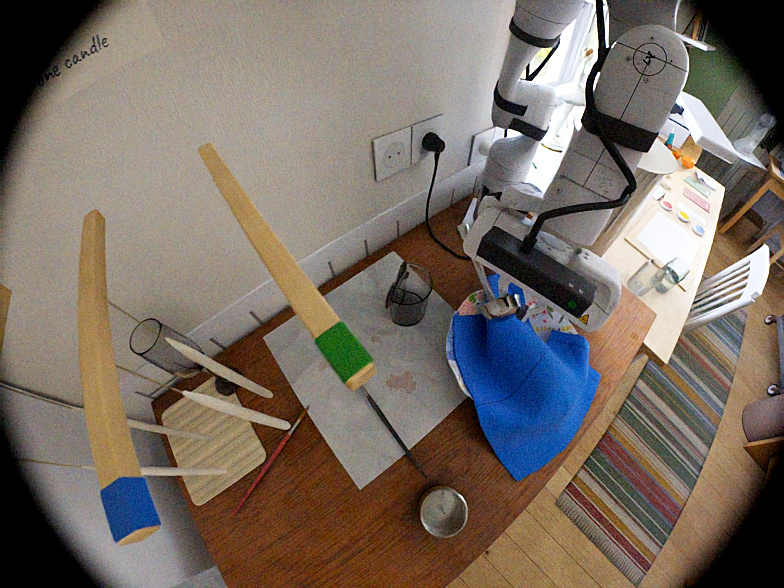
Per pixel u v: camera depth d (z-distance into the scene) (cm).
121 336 34.6
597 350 50.2
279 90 29.0
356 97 36.1
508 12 39.0
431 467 41.0
